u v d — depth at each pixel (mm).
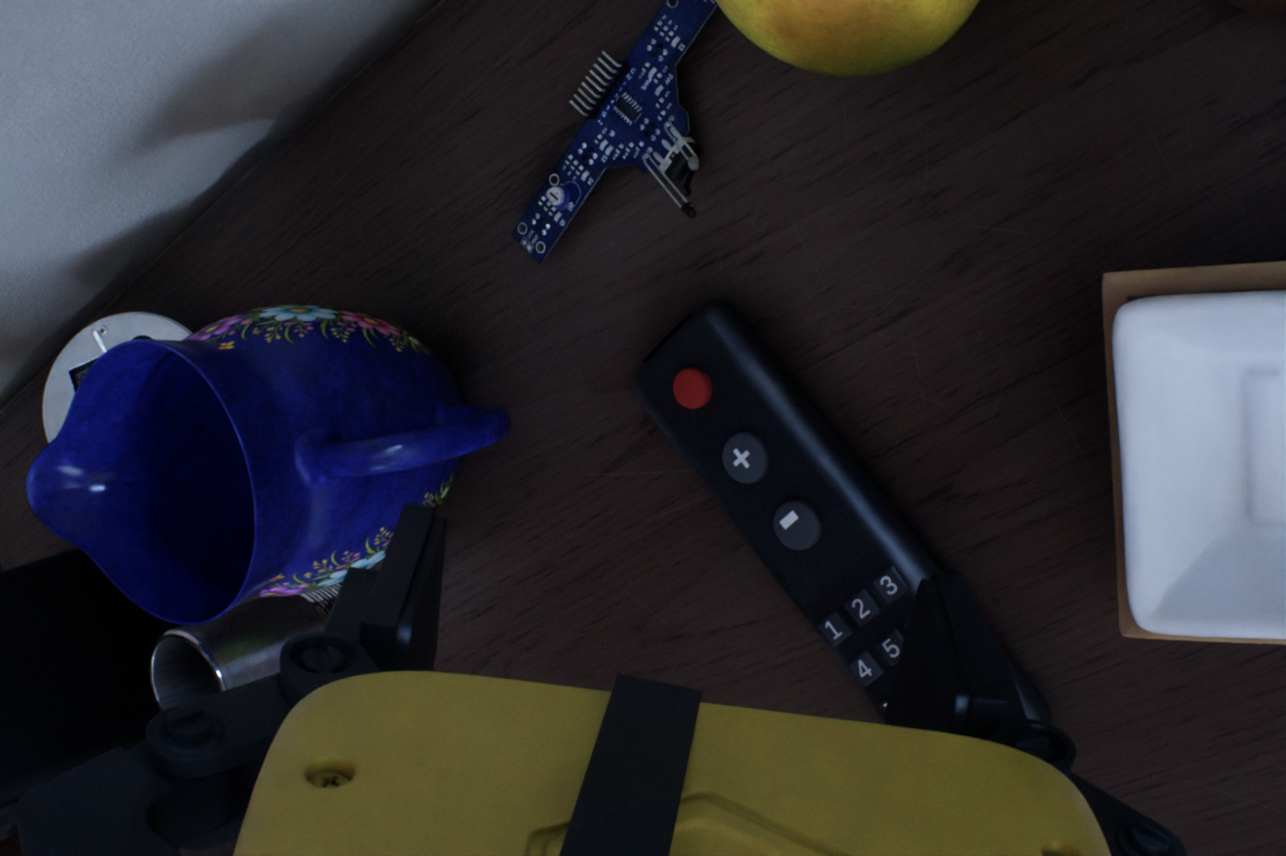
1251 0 334
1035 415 410
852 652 439
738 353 442
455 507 541
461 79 501
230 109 533
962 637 219
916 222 419
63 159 501
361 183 537
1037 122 392
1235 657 388
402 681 169
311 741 157
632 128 458
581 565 513
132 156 530
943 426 426
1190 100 367
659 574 495
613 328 486
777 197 442
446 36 501
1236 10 354
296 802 148
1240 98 359
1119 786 415
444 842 144
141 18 432
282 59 513
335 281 554
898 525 430
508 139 495
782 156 438
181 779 180
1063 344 401
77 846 163
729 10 359
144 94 485
